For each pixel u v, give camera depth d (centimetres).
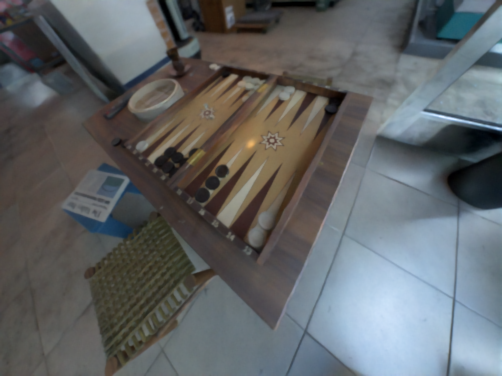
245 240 25.4
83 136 136.3
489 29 39.1
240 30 223.6
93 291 40.3
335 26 180.4
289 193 28.6
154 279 39.9
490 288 45.9
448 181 65.5
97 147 123.2
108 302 38.1
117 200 60.4
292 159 32.6
